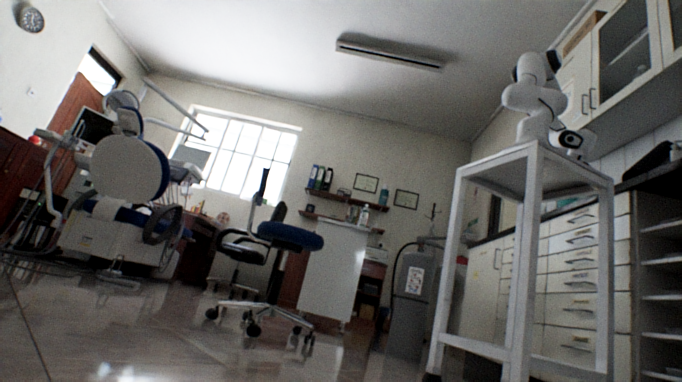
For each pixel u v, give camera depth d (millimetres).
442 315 1235
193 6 3856
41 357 627
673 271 1133
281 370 995
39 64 3578
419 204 4858
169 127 3434
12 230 3334
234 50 4462
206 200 4842
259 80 5009
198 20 4063
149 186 2505
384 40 3675
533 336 1626
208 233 4231
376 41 3717
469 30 3278
